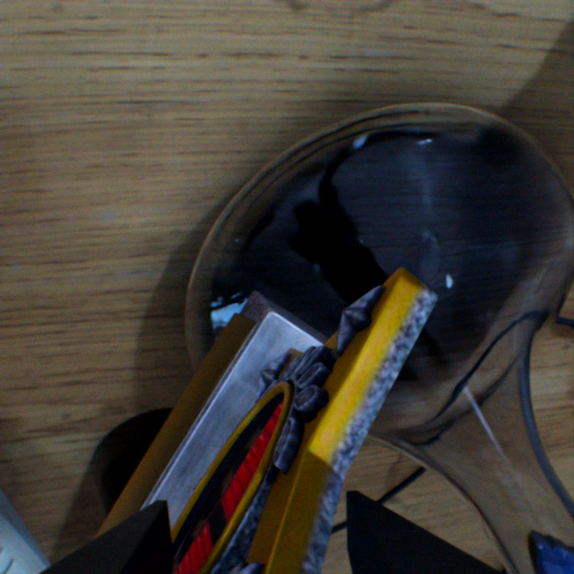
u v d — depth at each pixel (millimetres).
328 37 361
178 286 416
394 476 592
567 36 408
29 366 410
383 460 575
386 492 601
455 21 379
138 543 113
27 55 312
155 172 370
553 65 417
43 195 355
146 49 331
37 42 310
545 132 444
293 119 381
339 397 131
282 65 361
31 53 312
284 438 133
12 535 371
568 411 625
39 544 496
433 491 624
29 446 443
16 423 430
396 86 391
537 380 585
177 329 434
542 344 561
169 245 399
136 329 423
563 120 443
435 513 645
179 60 340
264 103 370
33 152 340
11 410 423
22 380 414
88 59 324
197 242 404
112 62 329
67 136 342
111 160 358
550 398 605
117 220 378
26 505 471
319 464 128
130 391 448
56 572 104
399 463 585
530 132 440
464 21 381
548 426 627
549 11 395
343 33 362
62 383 426
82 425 449
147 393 454
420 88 396
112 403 448
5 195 347
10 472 450
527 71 413
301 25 352
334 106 385
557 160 460
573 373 596
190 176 379
